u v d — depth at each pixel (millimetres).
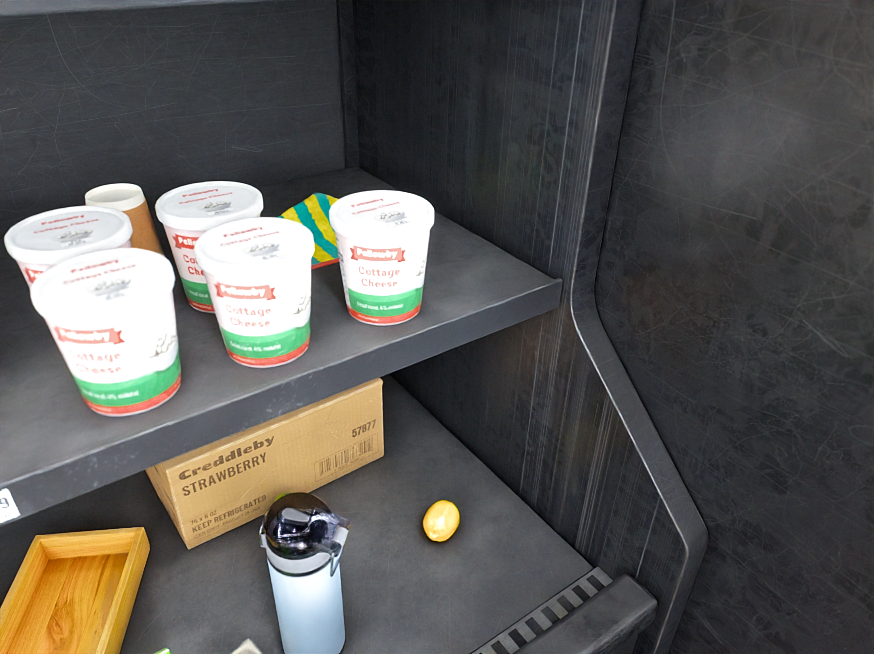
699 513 842
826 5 554
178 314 769
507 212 907
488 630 892
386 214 720
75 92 914
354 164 1213
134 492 1087
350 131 1177
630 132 755
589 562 993
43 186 943
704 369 769
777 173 630
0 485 534
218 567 968
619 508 898
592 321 876
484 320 793
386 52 1035
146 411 622
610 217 818
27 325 743
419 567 975
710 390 771
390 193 769
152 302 568
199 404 632
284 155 1137
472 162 938
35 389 647
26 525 1026
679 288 764
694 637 919
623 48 704
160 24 937
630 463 853
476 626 897
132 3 470
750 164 649
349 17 1082
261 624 893
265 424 983
